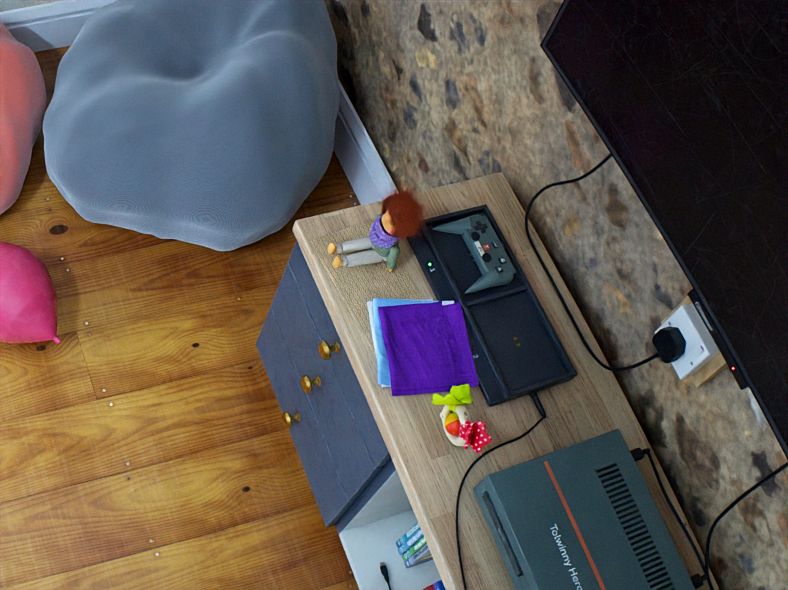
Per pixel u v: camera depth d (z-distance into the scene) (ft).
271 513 6.657
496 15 5.947
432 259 5.591
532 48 5.660
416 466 4.948
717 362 4.493
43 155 8.315
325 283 5.548
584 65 4.563
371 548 6.197
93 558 6.486
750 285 3.734
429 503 4.838
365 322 5.403
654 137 4.176
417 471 4.933
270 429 6.998
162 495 6.730
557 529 4.517
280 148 6.844
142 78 7.440
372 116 7.834
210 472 6.821
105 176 7.236
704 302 4.021
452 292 5.459
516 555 4.513
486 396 5.126
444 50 6.617
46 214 7.993
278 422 7.027
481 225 5.615
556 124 5.585
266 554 6.499
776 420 3.670
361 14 7.674
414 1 6.856
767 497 4.305
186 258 7.778
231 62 7.153
